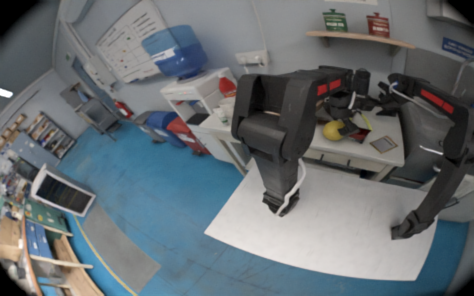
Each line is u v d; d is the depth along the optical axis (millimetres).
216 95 847
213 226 486
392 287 363
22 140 1893
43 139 2562
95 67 1216
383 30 254
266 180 303
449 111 138
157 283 778
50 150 3041
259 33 595
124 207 1438
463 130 104
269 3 392
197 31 675
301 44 578
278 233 424
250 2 408
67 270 633
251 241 424
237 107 197
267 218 468
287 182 280
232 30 619
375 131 500
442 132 441
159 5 475
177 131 1352
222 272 833
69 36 803
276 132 177
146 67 1141
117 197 1564
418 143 335
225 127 713
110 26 660
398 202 364
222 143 897
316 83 141
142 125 1673
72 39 869
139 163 1876
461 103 105
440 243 422
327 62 616
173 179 1554
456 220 433
